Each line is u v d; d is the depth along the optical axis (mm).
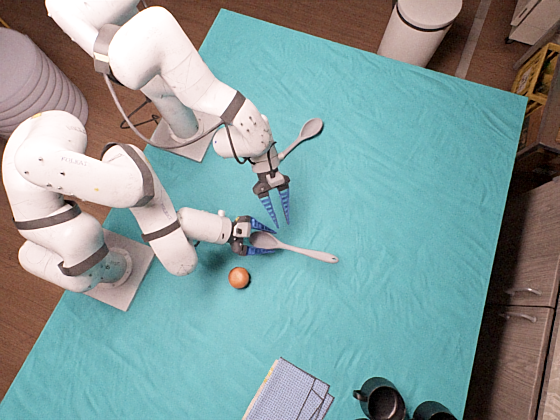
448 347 912
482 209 1022
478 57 2173
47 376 913
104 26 521
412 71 1173
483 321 1334
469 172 1058
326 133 1110
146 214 675
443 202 1031
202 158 1080
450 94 1143
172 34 535
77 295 974
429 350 910
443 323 930
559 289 1636
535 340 1045
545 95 1938
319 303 952
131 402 890
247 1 2354
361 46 2221
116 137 2062
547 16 1918
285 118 1130
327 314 943
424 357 906
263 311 949
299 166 1078
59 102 1861
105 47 505
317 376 897
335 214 1028
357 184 1055
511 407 1033
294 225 1021
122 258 957
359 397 815
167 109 919
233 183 1065
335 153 1088
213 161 1090
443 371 895
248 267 986
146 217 680
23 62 1673
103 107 2126
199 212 778
